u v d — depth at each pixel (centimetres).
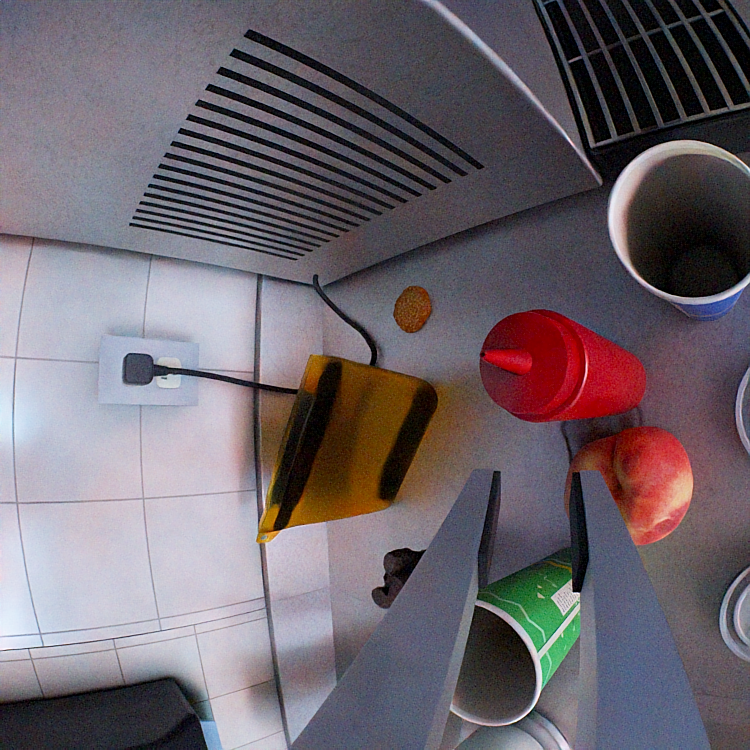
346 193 32.6
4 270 30.5
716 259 23.6
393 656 5.8
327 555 56.7
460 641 6.5
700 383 25.3
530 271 36.4
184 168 26.1
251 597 49.0
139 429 41.6
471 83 19.4
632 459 22.5
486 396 39.6
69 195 25.7
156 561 41.0
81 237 33.5
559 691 30.6
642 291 28.8
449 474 42.3
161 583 40.9
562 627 21.0
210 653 43.4
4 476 29.8
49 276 34.4
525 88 19.6
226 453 49.2
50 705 26.1
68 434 35.6
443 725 5.5
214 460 47.9
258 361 52.4
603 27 26.4
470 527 8.7
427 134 24.6
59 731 22.9
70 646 31.3
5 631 26.4
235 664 45.5
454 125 23.6
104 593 35.8
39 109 15.5
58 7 9.5
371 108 21.9
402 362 47.8
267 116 21.8
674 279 26.3
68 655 30.8
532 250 36.2
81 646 32.2
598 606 6.0
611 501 8.6
